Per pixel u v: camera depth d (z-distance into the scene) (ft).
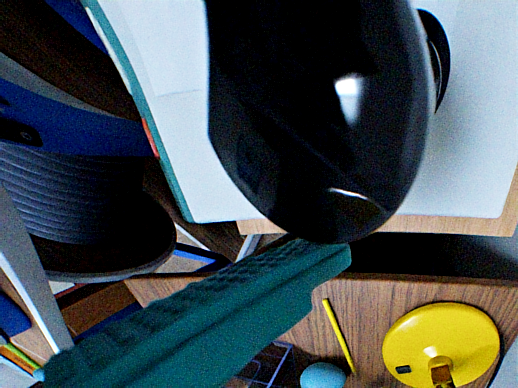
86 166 1.106
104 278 1.538
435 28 0.234
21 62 0.662
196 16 0.294
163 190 2.242
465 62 0.300
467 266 1.700
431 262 2.880
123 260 1.691
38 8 0.840
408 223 0.930
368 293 0.794
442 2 0.256
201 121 0.410
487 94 0.324
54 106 0.548
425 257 2.847
